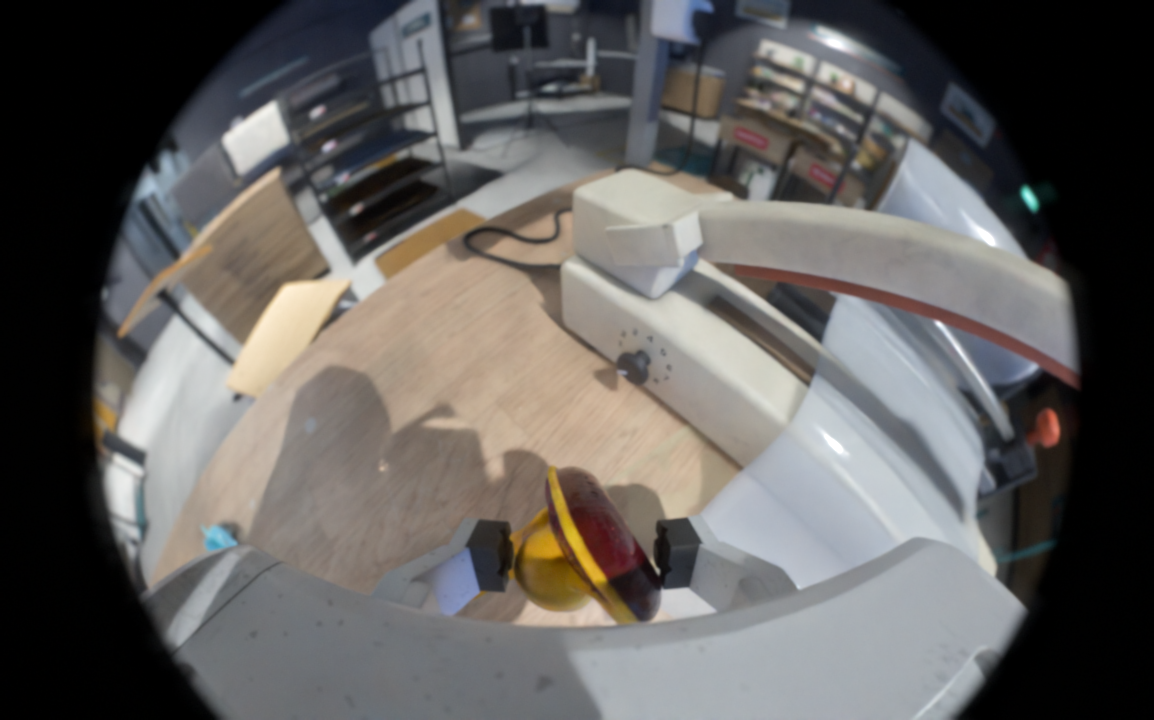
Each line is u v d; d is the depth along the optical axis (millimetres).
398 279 293
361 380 231
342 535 168
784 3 1330
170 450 846
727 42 2579
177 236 1619
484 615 155
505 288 283
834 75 1840
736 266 140
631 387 236
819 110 2594
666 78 3503
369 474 193
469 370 239
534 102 4097
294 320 663
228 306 1007
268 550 148
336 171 1145
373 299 279
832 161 1430
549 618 157
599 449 212
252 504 164
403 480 194
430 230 1707
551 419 221
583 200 154
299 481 183
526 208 359
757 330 166
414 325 261
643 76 296
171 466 796
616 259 163
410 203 1733
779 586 52
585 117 3357
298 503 174
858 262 85
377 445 205
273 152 1030
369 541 170
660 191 157
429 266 302
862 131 2315
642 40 243
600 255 179
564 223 341
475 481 197
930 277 62
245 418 203
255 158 902
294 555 152
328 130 2362
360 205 1373
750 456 181
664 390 207
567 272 195
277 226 1057
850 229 80
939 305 64
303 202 2454
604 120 3293
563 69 4247
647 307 176
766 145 1441
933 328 136
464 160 2458
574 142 2677
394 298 278
